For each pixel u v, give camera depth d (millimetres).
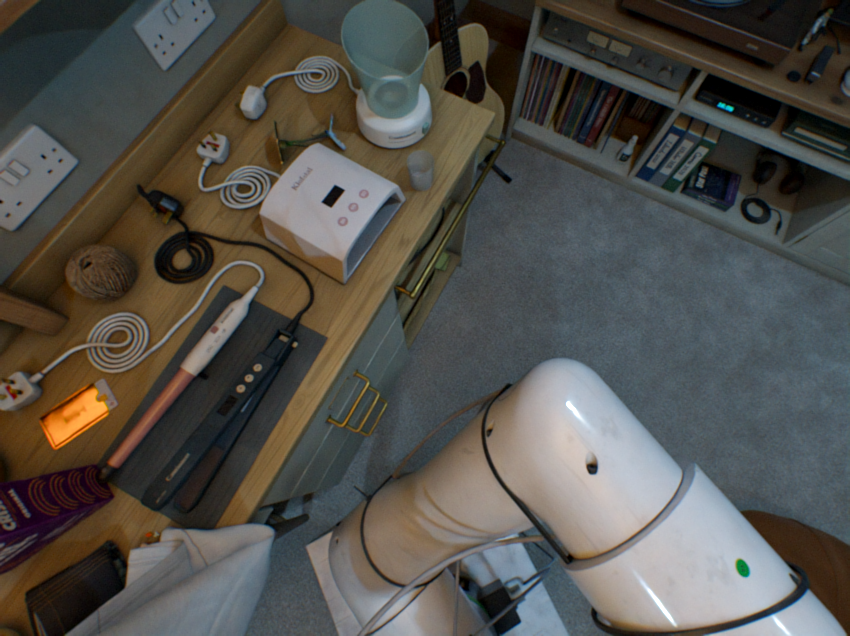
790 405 1486
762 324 1575
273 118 898
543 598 774
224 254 802
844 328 1574
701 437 1450
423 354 1523
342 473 1267
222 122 894
